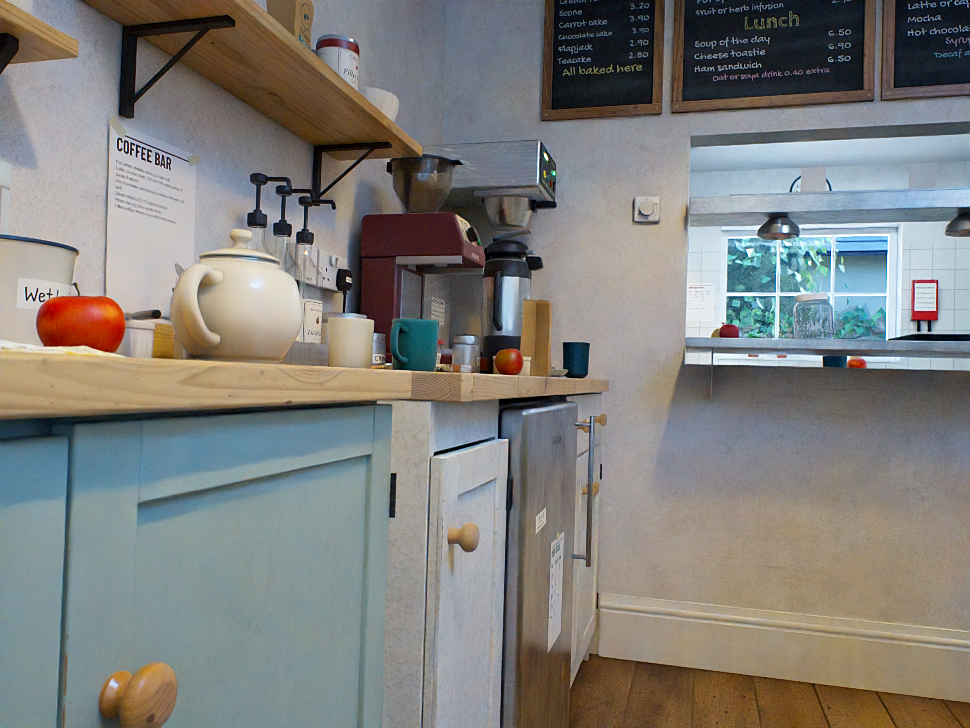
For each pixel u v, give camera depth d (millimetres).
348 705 779
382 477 832
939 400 2254
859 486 2304
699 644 2391
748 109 2421
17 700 386
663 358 2467
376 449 814
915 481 2265
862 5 2332
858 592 2296
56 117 1084
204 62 1328
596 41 2545
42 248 844
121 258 1206
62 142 1095
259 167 1584
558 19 2581
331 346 1323
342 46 1507
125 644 459
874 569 2287
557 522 1535
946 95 2258
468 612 1063
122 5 1128
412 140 1794
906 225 5692
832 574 2317
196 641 536
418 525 929
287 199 1694
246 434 578
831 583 2317
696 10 2462
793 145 5363
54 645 408
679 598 2432
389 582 937
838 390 2328
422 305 2307
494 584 1182
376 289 1964
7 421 400
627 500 2484
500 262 2304
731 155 5641
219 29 1198
